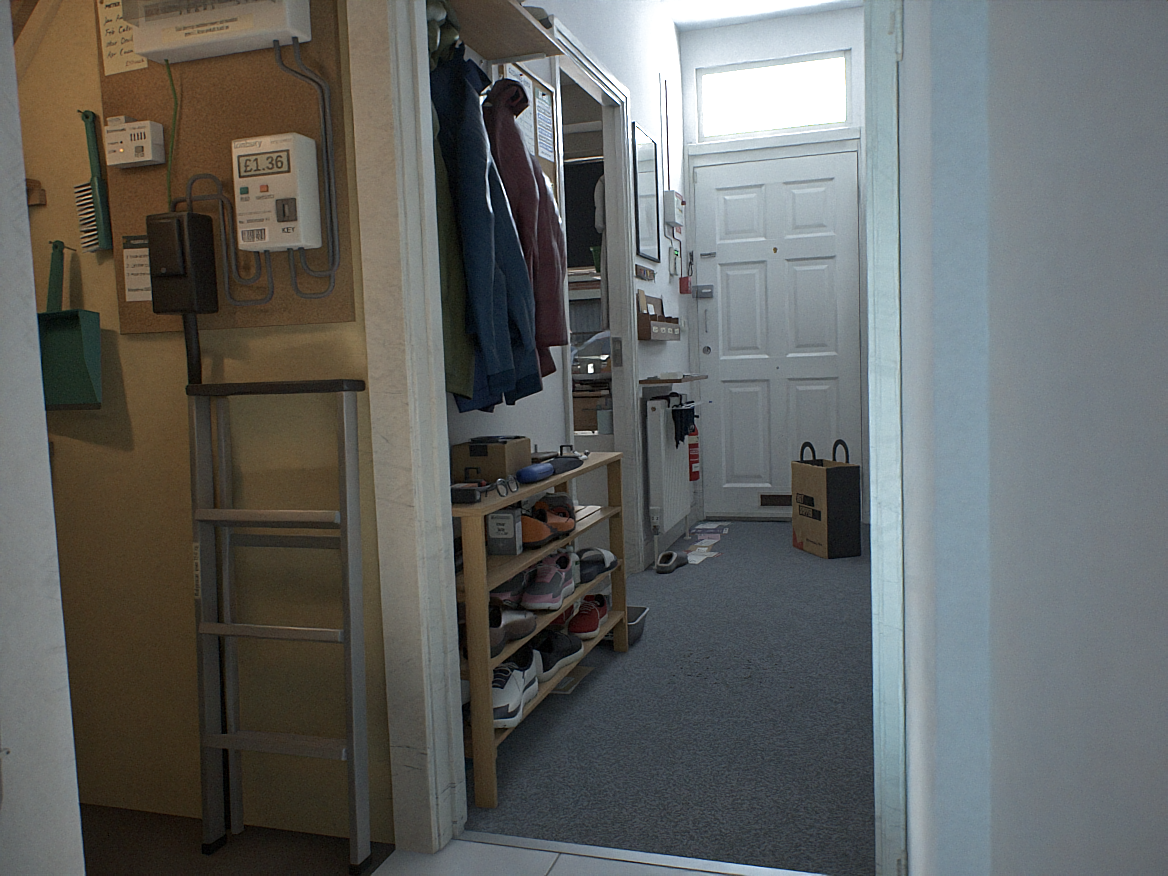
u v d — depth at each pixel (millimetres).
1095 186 268
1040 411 367
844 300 5021
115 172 1886
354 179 1750
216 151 1811
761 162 5084
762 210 5116
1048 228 344
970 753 572
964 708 571
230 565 1866
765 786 2040
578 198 6596
